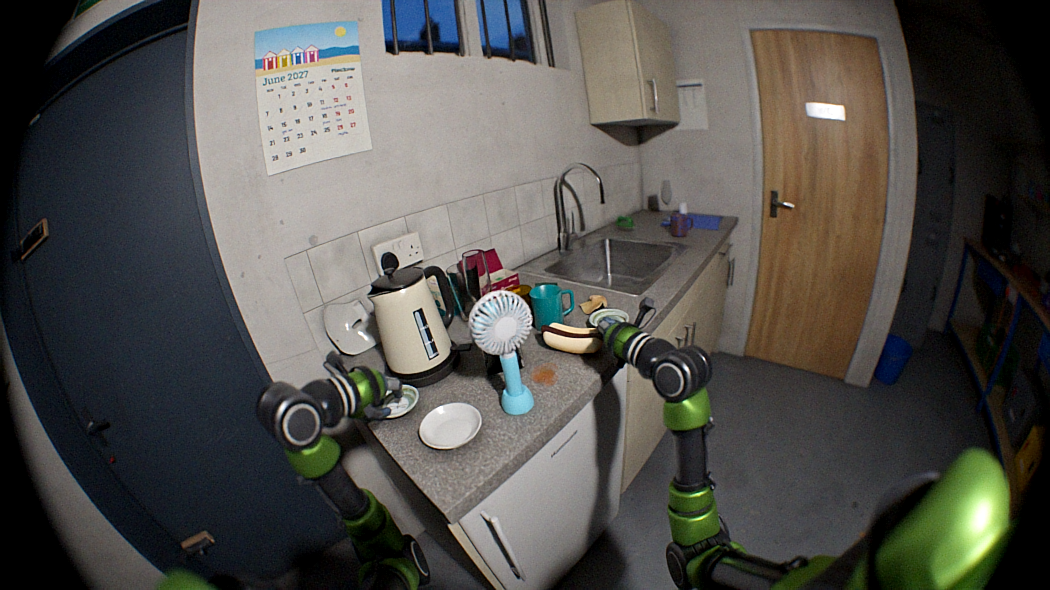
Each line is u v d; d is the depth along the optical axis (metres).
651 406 1.071
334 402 0.351
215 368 0.681
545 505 0.654
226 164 0.512
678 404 0.430
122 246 0.398
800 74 1.078
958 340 1.015
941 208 0.968
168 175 0.488
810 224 1.362
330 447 0.340
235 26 0.398
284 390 0.310
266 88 0.530
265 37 0.474
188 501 0.541
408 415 0.584
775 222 1.507
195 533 0.527
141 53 0.259
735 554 0.304
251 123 0.533
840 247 1.270
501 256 1.219
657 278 1.013
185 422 0.585
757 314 1.760
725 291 1.817
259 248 0.622
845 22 0.737
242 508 0.715
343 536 1.050
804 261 1.451
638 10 1.132
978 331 0.889
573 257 1.351
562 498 0.707
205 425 0.644
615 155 1.703
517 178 1.215
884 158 0.920
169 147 0.467
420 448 0.504
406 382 0.653
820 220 1.312
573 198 1.476
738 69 1.292
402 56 0.777
